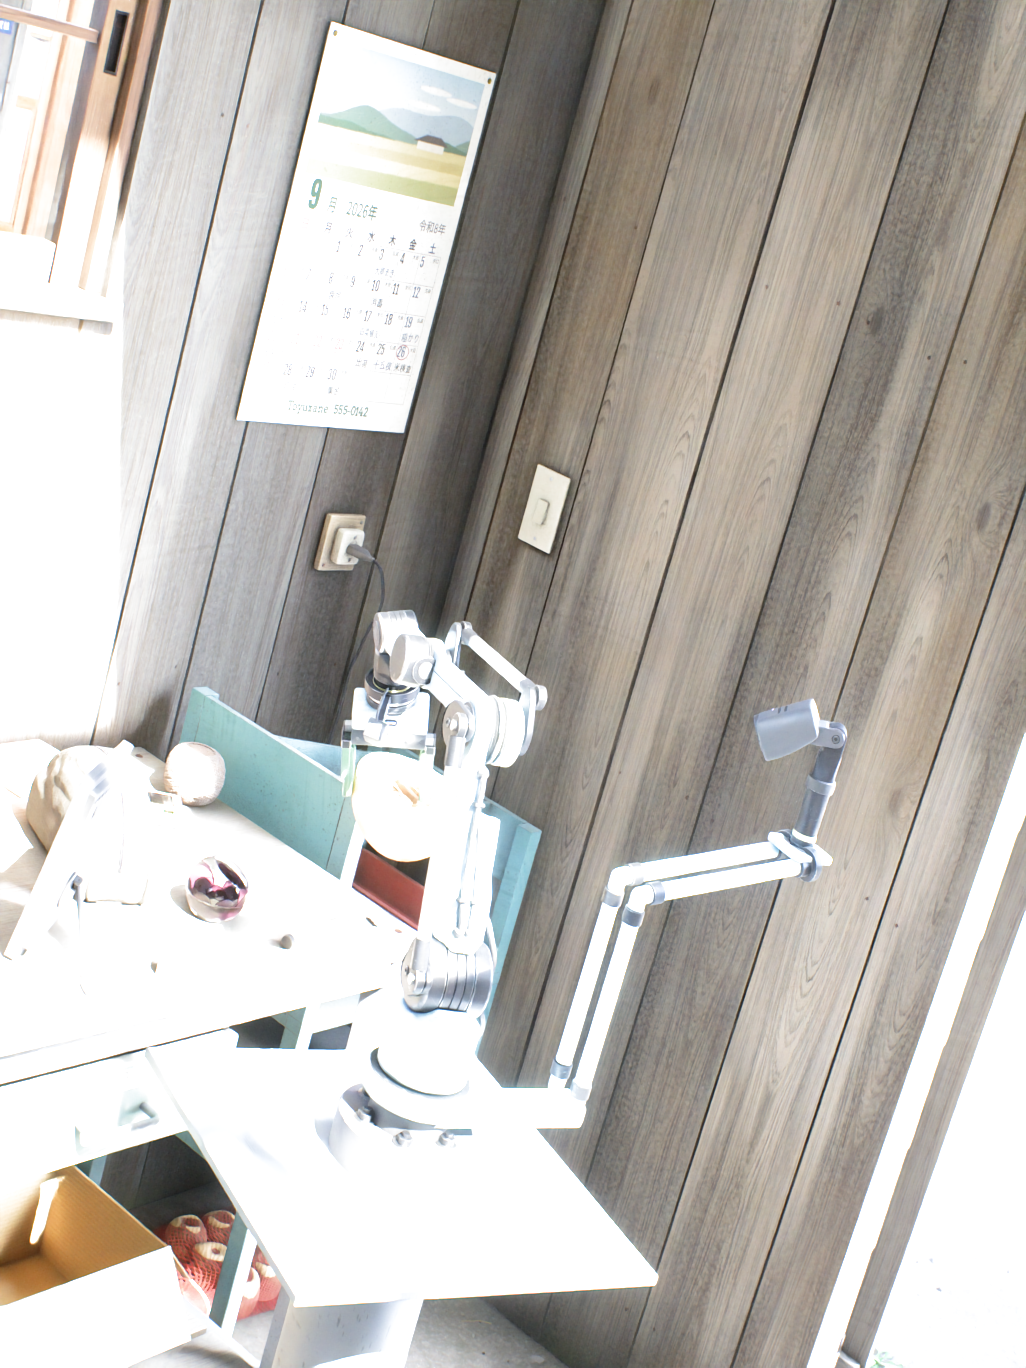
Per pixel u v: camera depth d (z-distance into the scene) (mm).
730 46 3202
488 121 3221
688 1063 3319
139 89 2683
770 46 3160
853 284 3096
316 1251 2100
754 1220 3257
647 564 3326
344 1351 2297
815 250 3131
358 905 2811
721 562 3249
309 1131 2314
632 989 3379
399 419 3301
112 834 2552
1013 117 2937
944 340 3012
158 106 2703
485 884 2249
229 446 3031
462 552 3554
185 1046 2473
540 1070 3495
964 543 3004
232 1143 2240
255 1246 3383
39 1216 2988
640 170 3312
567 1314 3473
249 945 2593
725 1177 3285
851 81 3085
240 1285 3100
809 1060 3187
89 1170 3264
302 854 2968
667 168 3284
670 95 3273
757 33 3173
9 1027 2226
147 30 2659
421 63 3048
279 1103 2350
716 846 3272
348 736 2639
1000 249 2954
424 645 2467
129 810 2574
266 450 3095
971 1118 4935
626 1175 3399
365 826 2661
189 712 3095
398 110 3046
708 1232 3308
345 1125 2263
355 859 2938
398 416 3296
